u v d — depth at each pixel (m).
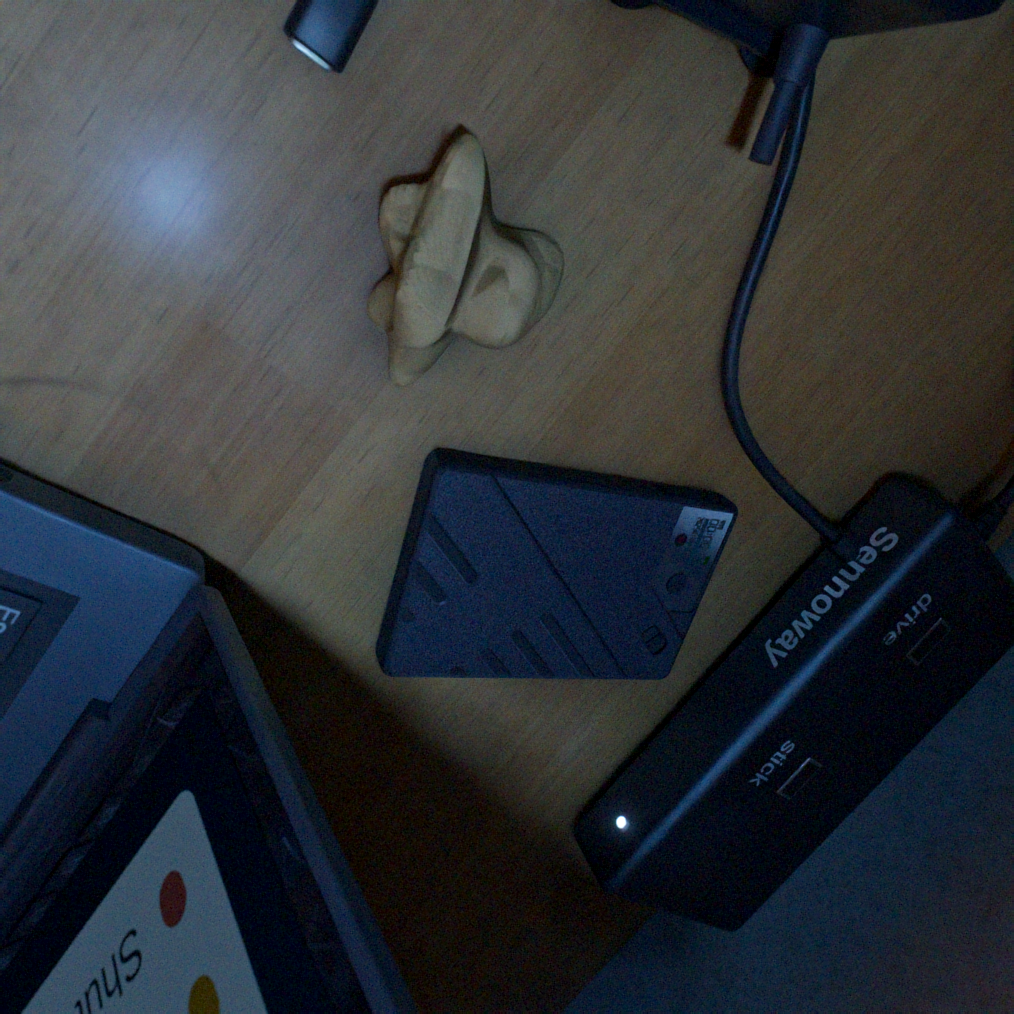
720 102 0.166
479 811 0.240
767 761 0.230
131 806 0.142
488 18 0.142
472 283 0.138
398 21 0.137
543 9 0.145
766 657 0.231
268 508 0.169
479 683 0.216
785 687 0.222
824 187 0.185
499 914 0.268
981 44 0.183
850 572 0.225
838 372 0.213
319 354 0.158
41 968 0.144
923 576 0.217
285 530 0.173
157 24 0.125
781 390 0.209
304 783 0.121
